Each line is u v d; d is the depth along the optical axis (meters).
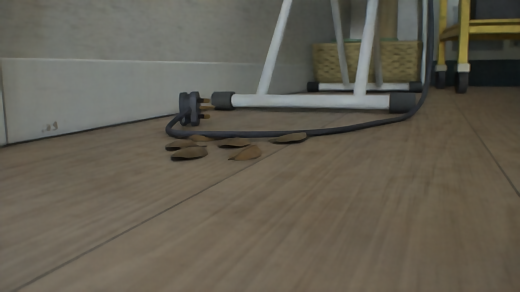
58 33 0.567
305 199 0.272
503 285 0.159
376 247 0.196
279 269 0.176
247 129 0.602
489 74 1.930
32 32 0.529
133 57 0.715
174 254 0.192
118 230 0.222
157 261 0.185
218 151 0.439
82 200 0.275
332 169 0.352
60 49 0.572
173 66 0.811
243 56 1.133
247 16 1.146
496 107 0.886
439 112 0.799
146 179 0.328
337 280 0.166
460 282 0.162
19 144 0.501
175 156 0.390
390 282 0.163
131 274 0.173
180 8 0.841
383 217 0.236
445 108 0.878
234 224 0.229
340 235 0.211
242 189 0.297
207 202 0.268
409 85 1.470
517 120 0.661
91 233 0.218
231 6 1.053
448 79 1.993
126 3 0.692
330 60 1.606
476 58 1.928
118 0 0.674
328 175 0.333
